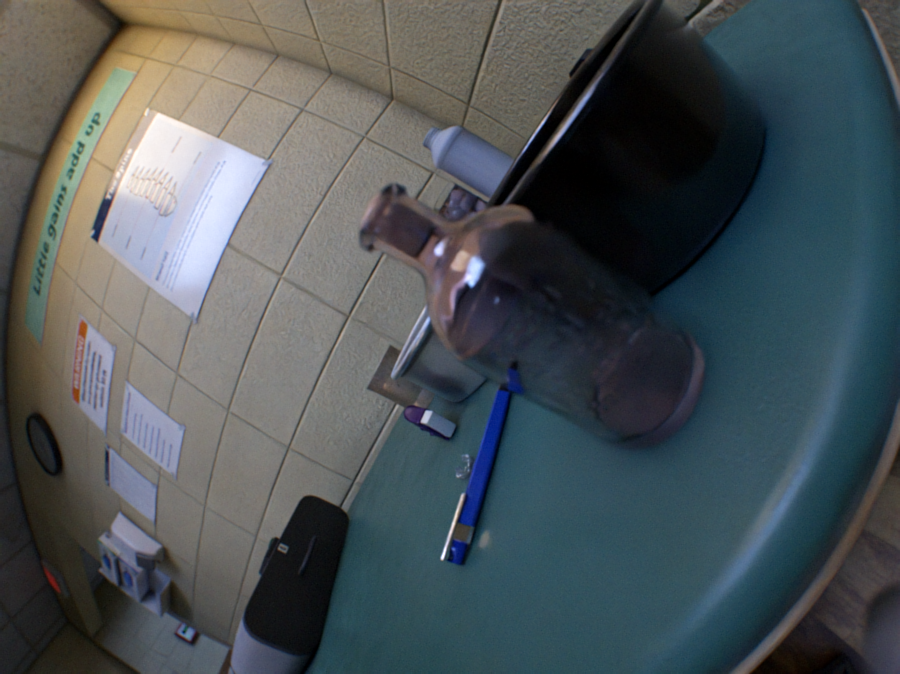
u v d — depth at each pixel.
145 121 0.501
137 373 0.620
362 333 0.707
